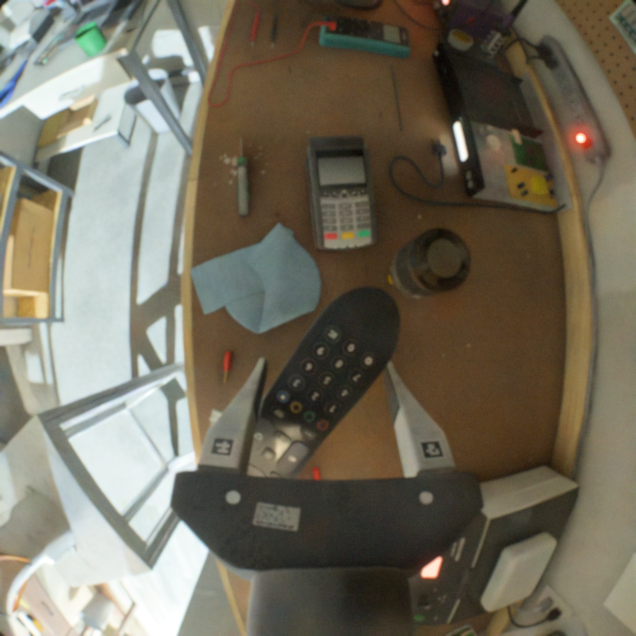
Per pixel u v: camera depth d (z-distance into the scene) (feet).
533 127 1.309
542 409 1.472
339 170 1.171
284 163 1.371
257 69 1.353
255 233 1.367
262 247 1.321
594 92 0.886
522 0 0.777
